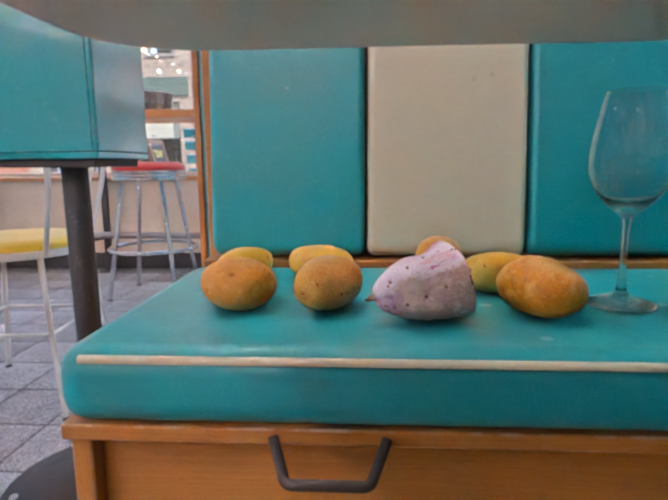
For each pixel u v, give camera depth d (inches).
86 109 33.84
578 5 9.72
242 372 17.84
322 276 21.22
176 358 17.87
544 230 32.18
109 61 35.66
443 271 19.64
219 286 21.43
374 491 20.25
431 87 31.94
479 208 32.31
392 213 32.65
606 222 31.92
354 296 22.51
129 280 117.53
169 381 17.96
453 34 11.86
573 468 19.62
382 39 12.29
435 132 32.13
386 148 32.37
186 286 27.11
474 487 19.98
